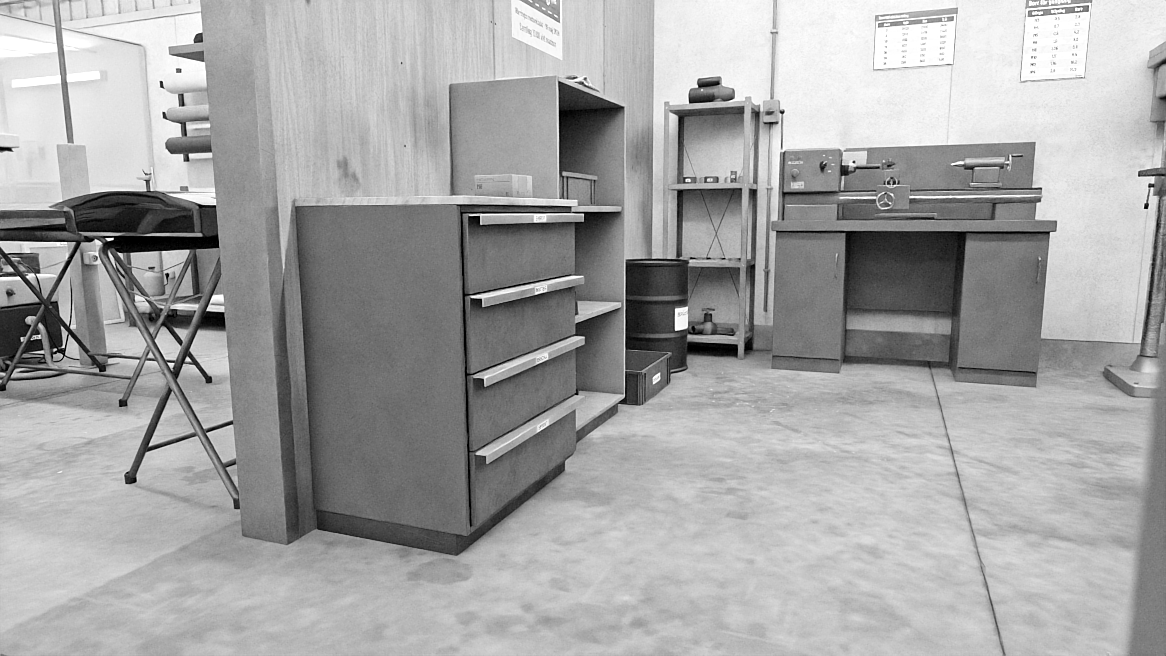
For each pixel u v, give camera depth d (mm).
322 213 1907
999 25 4018
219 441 2890
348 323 1927
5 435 2983
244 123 1828
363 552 1935
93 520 2146
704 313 4641
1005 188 3784
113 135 6085
